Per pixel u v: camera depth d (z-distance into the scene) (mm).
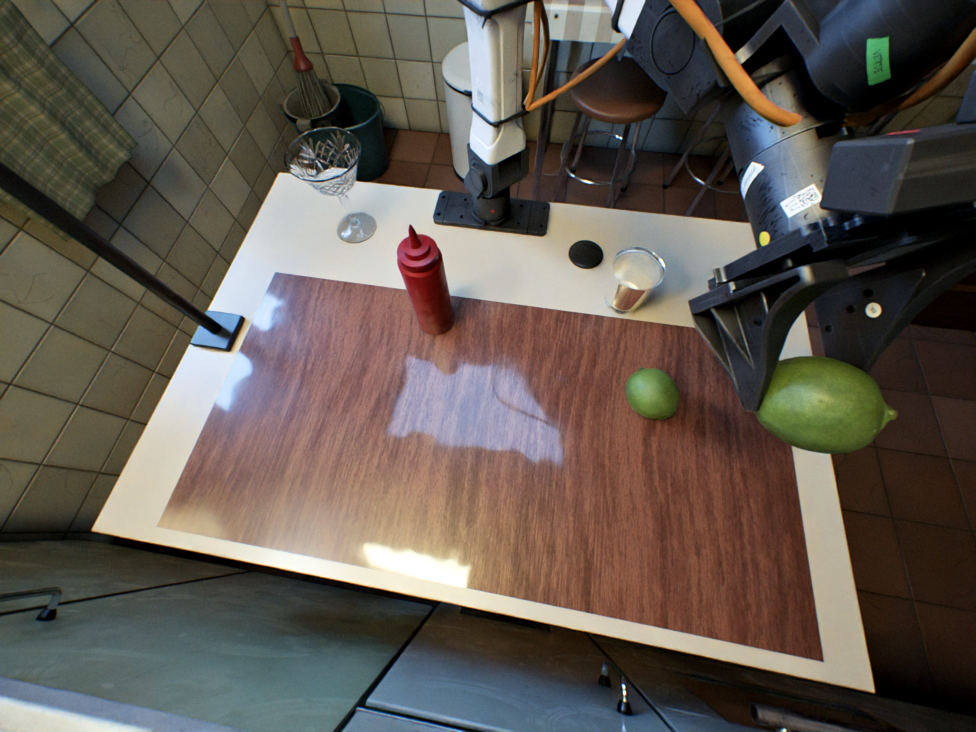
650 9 251
